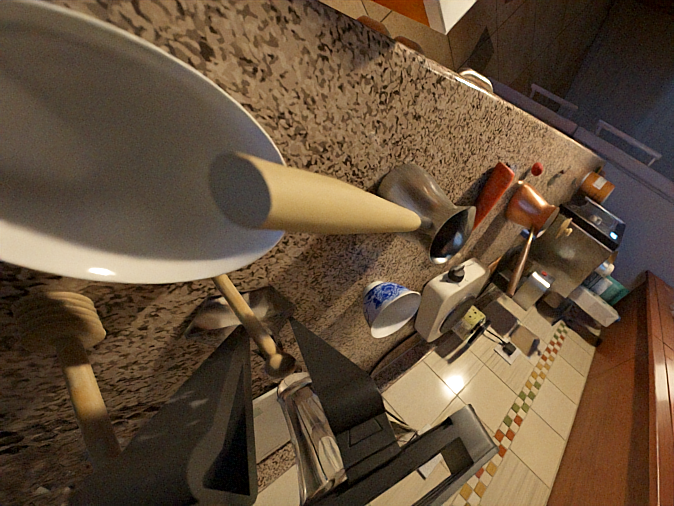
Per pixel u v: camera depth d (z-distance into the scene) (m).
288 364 0.097
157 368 0.146
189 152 0.088
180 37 0.073
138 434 0.057
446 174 0.241
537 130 0.318
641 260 1.085
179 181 0.091
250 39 0.085
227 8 0.076
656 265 1.055
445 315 0.443
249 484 0.079
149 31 0.068
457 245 0.232
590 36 1.555
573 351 0.917
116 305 0.109
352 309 0.284
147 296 0.116
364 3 0.634
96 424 0.074
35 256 0.056
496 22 0.978
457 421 0.094
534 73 1.410
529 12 1.060
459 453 0.093
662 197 0.929
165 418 0.062
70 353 0.083
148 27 0.068
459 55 0.968
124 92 0.067
